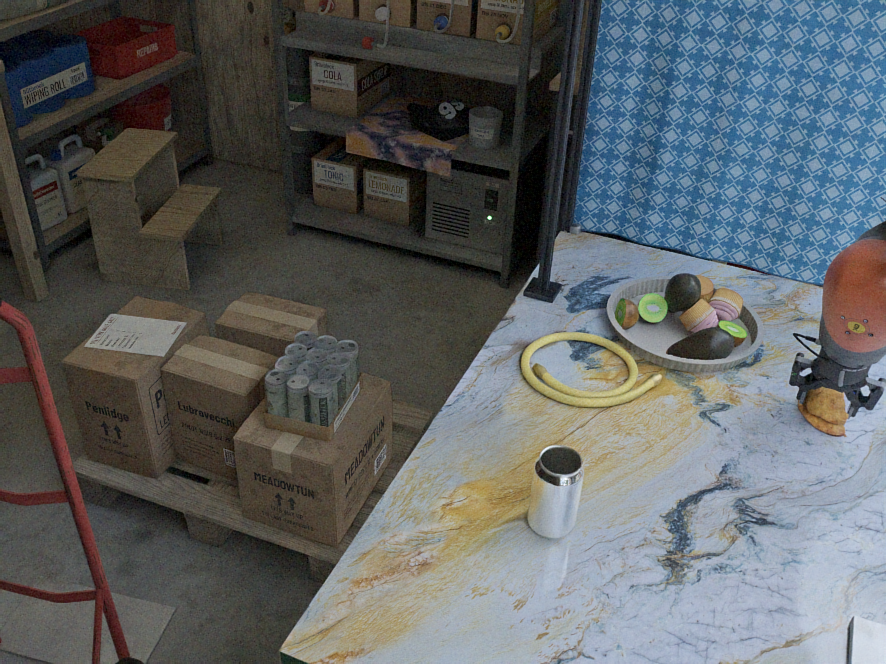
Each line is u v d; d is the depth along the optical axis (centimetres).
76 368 209.5
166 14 381.0
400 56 293.9
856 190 163.5
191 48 385.5
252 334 227.1
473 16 296.1
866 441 137.1
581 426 137.7
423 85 351.7
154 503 232.8
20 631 197.2
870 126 156.3
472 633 105.6
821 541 119.5
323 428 196.4
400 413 249.2
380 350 293.2
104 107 332.5
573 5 137.7
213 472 226.9
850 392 131.8
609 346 154.1
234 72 383.5
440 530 119.0
